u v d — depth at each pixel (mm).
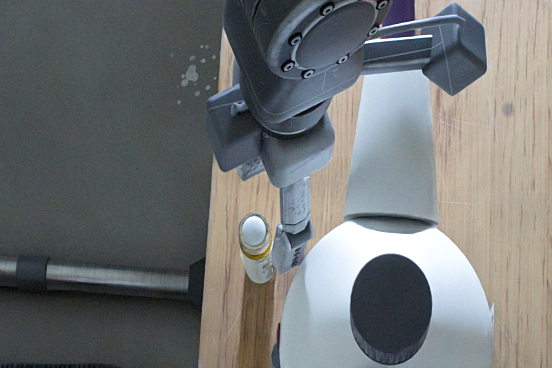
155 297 1692
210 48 1792
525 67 828
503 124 820
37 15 1816
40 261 1691
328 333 660
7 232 1742
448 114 823
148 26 1804
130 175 1753
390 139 693
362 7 508
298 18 496
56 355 1699
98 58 1796
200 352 795
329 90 567
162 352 1693
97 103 1780
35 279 1686
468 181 812
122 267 1689
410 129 695
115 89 1784
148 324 1703
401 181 688
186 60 1789
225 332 796
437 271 669
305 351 669
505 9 838
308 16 497
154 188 1747
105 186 1751
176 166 1753
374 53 602
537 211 805
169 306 1707
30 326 1710
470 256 800
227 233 811
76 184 1754
